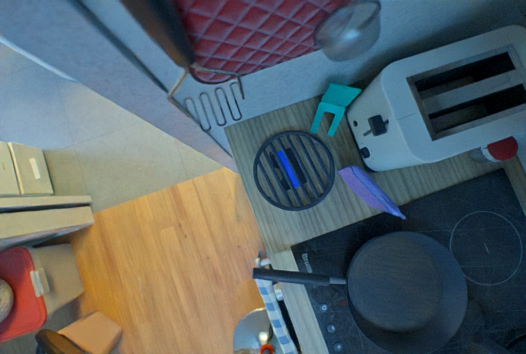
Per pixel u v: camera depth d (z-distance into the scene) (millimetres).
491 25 509
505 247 525
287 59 305
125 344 1364
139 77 259
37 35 173
